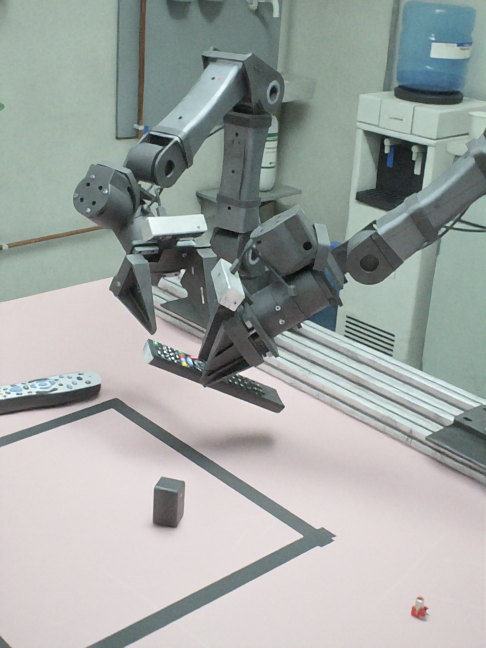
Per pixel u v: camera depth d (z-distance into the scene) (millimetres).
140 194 1390
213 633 982
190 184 3614
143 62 3231
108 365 1541
